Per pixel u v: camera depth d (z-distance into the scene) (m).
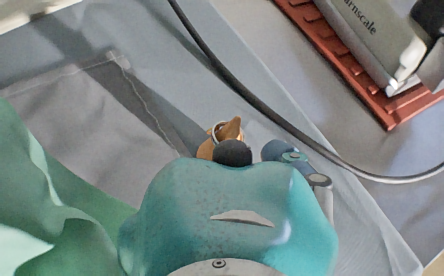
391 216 0.355
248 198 0.170
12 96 0.306
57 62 0.333
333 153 0.351
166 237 0.159
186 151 0.322
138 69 0.350
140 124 0.323
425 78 0.405
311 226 0.171
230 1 0.441
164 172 0.181
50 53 0.336
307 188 0.182
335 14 0.439
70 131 0.305
